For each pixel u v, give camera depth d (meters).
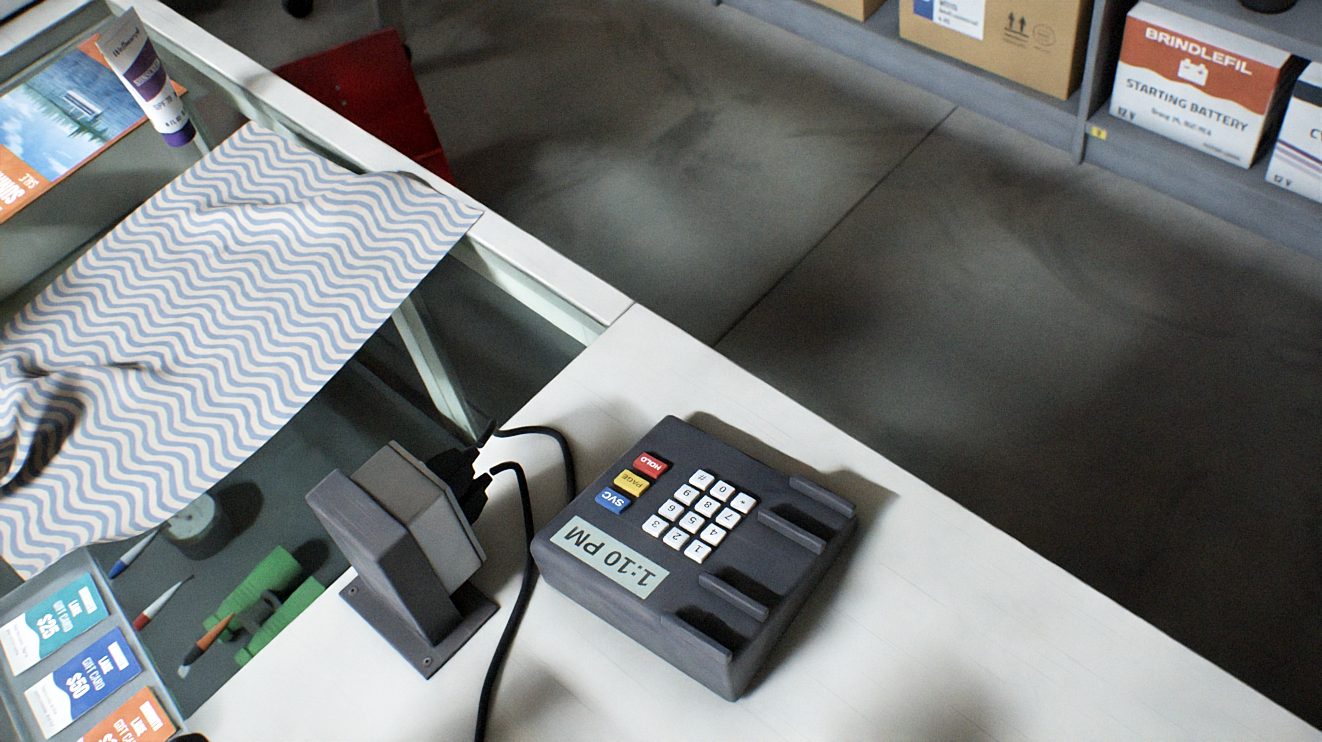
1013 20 2.420
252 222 1.331
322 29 3.211
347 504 0.914
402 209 1.325
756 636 0.901
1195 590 1.920
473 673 0.977
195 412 1.189
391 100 2.740
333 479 0.930
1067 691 0.900
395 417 1.906
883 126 2.675
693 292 2.456
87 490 1.148
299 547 1.782
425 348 1.743
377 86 2.718
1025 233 2.426
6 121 1.531
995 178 2.530
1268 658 1.838
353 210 1.318
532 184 2.722
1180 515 2.003
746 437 1.080
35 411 1.174
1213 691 0.885
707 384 1.122
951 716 0.901
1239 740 0.861
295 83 2.664
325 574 1.747
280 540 1.794
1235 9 2.062
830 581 0.982
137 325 1.275
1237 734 0.864
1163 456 2.075
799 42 2.894
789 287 2.428
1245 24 2.042
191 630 1.721
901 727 0.901
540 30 3.071
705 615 0.911
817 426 1.076
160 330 1.266
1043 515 2.039
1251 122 2.212
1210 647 1.861
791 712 0.920
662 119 2.795
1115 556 1.975
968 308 2.330
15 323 1.303
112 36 1.339
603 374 1.147
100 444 1.181
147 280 1.315
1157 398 2.147
